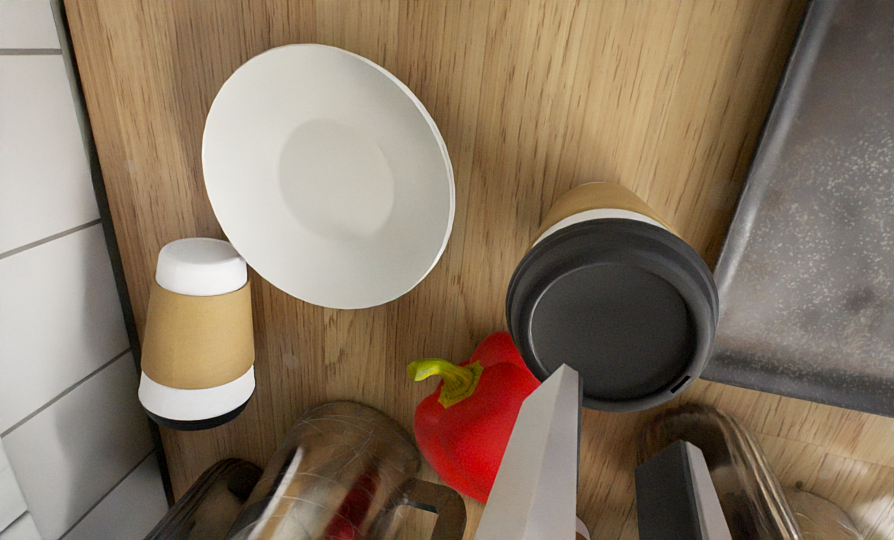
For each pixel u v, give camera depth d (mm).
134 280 331
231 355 283
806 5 179
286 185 263
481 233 259
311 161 253
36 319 284
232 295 272
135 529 395
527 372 247
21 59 252
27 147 263
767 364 247
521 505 86
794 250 223
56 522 322
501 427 224
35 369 289
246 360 296
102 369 336
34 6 254
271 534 245
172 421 279
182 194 294
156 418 281
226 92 235
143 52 262
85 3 259
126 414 364
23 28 251
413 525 367
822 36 189
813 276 226
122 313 344
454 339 291
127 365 357
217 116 242
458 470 242
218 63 255
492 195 250
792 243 222
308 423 316
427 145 224
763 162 209
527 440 105
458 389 247
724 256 224
